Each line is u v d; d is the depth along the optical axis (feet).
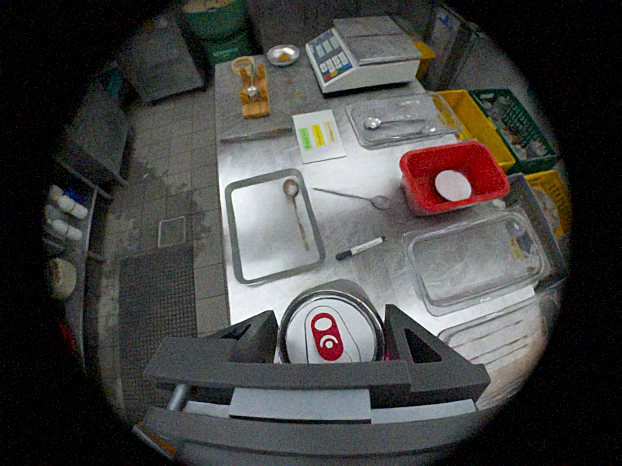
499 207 3.376
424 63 5.984
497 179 1.750
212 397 0.240
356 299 0.366
